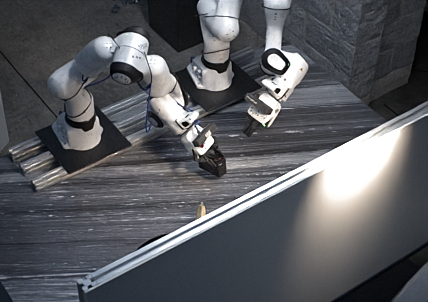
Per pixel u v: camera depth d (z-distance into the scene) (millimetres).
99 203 3399
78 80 3301
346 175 2616
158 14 5452
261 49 4121
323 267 2895
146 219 3347
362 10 4473
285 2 3349
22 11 5732
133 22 5672
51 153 3538
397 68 5155
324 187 2580
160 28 5514
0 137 4728
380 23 4637
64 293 3088
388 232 3039
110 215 3357
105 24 5650
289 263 2734
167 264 2324
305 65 3367
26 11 5733
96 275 2220
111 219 3342
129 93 5168
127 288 2279
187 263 2380
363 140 2616
